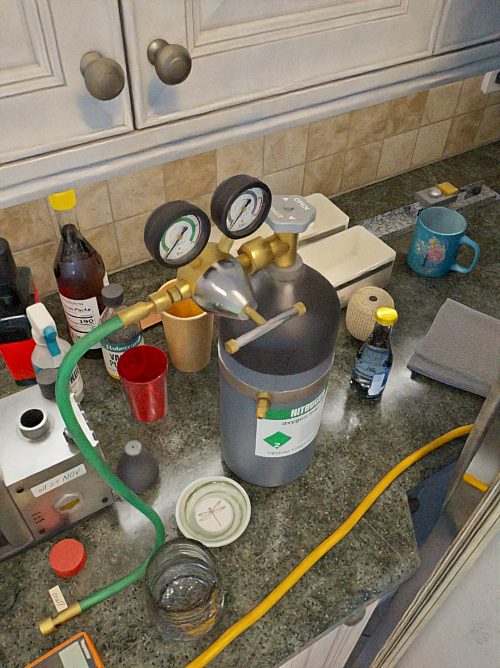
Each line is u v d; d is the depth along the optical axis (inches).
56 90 19.01
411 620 35.15
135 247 42.43
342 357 37.72
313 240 42.27
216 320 39.70
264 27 21.74
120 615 26.64
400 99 47.01
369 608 36.91
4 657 25.34
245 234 19.77
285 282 22.61
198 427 33.74
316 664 39.70
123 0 18.37
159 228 17.23
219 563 28.39
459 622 32.04
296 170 45.99
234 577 27.95
